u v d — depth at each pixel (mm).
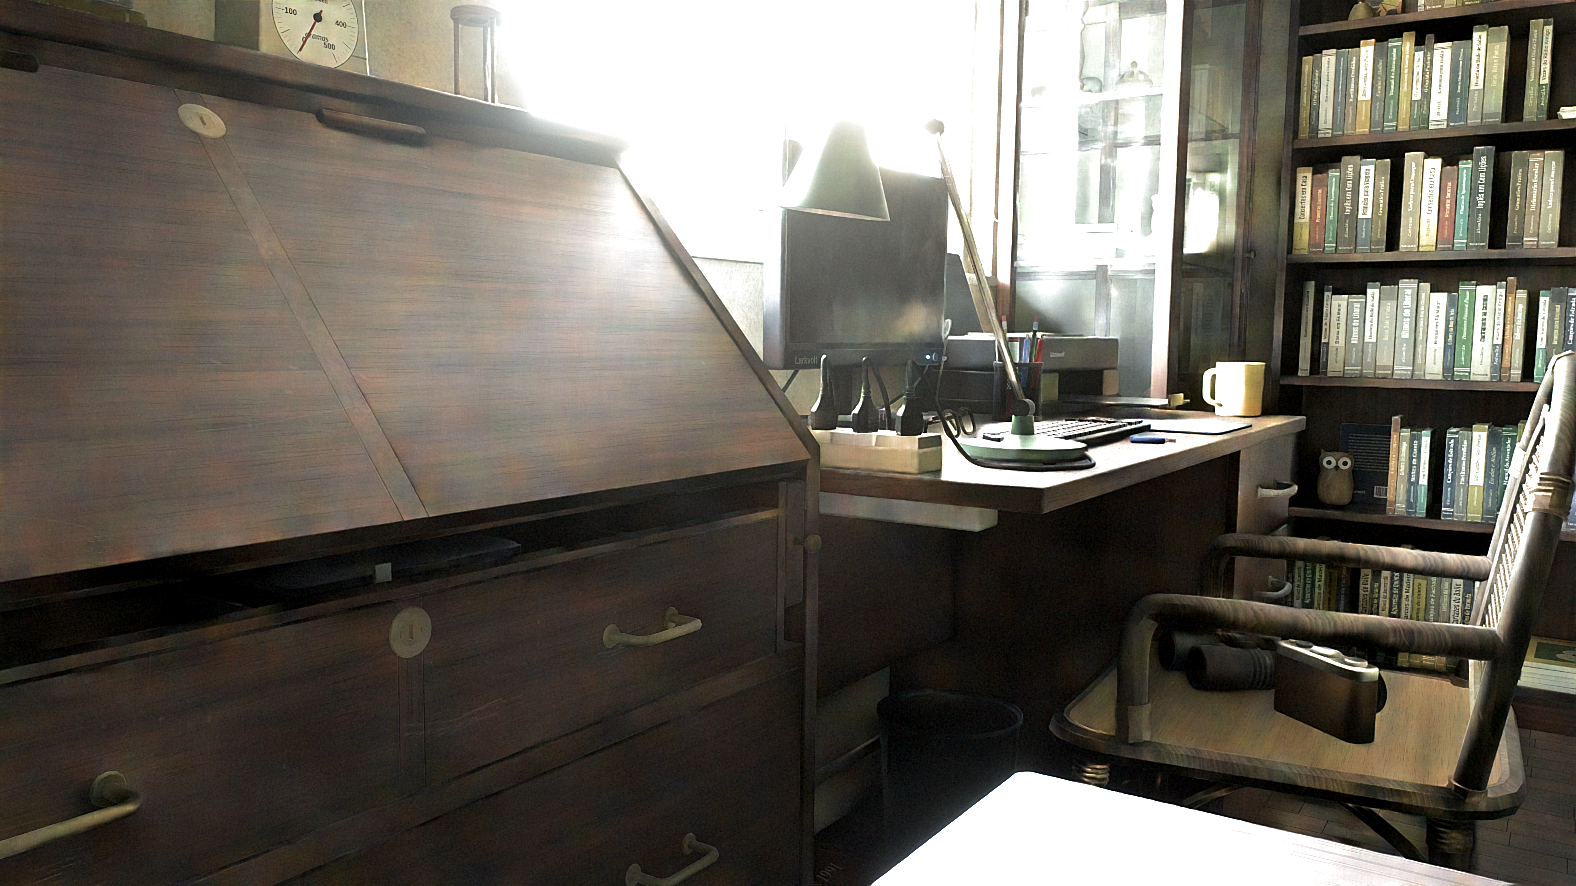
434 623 741
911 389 1214
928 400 2111
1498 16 2675
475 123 1050
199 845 620
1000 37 2562
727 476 988
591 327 976
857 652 1847
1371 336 2854
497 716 791
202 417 656
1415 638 1123
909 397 1214
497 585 783
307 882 677
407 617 722
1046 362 2012
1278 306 2933
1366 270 3095
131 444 615
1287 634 1177
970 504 1139
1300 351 2944
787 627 1118
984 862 197
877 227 1798
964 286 2368
